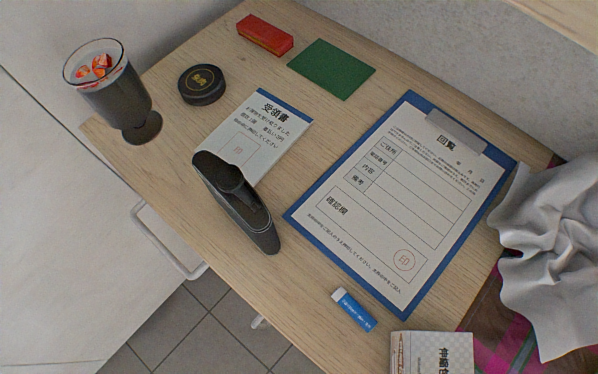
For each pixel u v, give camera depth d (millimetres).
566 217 310
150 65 512
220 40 473
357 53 453
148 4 440
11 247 487
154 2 445
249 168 374
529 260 320
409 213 349
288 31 476
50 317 669
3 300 529
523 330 296
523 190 357
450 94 420
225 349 1107
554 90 326
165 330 1136
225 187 252
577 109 321
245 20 461
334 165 376
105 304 827
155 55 507
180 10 489
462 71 398
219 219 356
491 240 337
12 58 337
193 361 1091
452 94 420
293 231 349
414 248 333
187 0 487
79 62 319
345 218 349
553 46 294
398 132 392
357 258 331
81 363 901
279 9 499
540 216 298
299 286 325
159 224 816
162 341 1120
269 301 319
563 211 312
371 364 292
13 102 368
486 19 325
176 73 448
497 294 313
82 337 825
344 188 363
